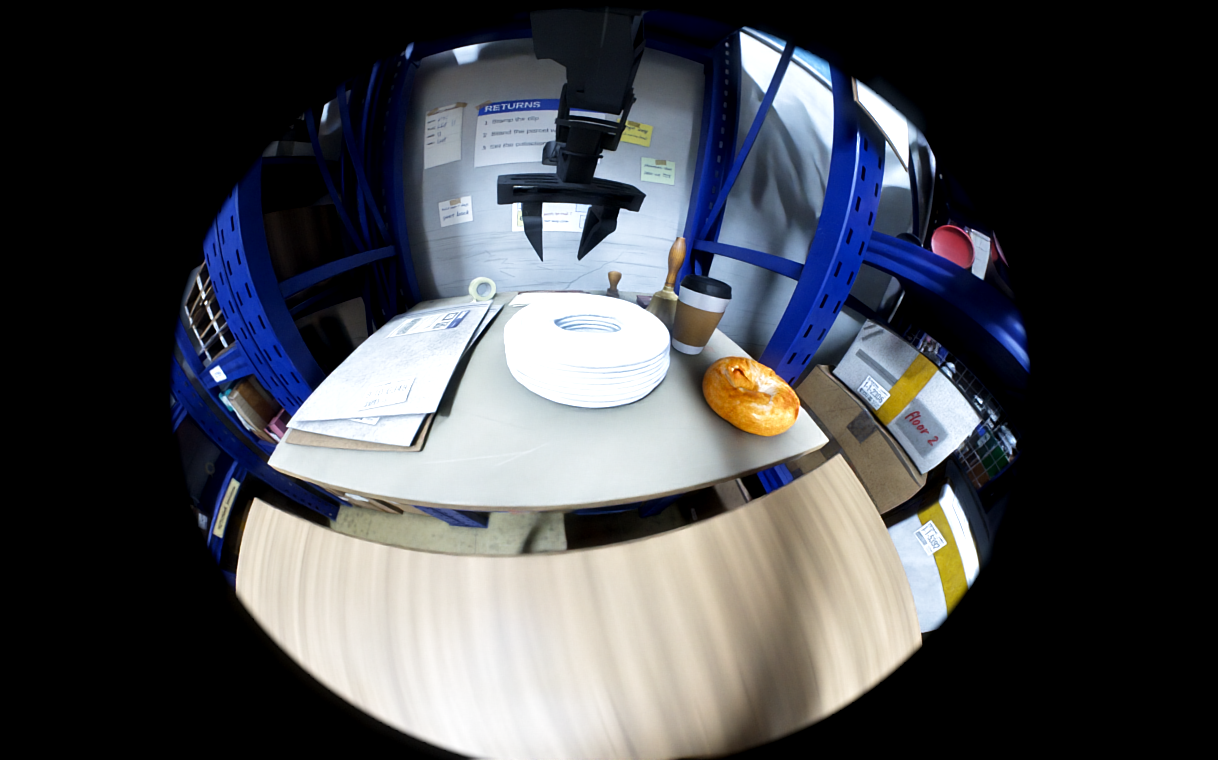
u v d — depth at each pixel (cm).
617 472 14.4
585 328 25.8
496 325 31.2
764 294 64.5
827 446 29.2
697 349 27.2
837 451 26.9
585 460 15.0
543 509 12.9
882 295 33.1
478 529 71.8
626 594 5.9
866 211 8.0
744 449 16.4
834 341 57.7
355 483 9.9
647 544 7.7
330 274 16.0
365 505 58.7
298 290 10.9
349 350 52.6
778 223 44.0
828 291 16.8
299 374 13.1
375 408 14.3
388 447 12.8
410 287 38.3
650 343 18.2
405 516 67.2
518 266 50.3
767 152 25.6
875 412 20.3
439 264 44.3
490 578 5.8
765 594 5.1
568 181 14.1
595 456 15.4
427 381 17.7
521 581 6.0
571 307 23.9
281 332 9.3
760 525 8.0
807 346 23.2
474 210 36.5
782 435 17.7
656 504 70.2
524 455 14.8
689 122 22.5
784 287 62.3
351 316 44.7
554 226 43.9
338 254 23.7
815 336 22.0
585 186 14.4
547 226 43.6
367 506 60.3
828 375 30.1
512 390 20.1
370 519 59.4
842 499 8.3
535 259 49.8
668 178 36.2
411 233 35.4
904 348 14.3
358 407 13.9
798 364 25.8
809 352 24.2
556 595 5.7
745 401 16.8
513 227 42.2
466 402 18.3
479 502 11.6
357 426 12.9
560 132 9.5
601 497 12.9
